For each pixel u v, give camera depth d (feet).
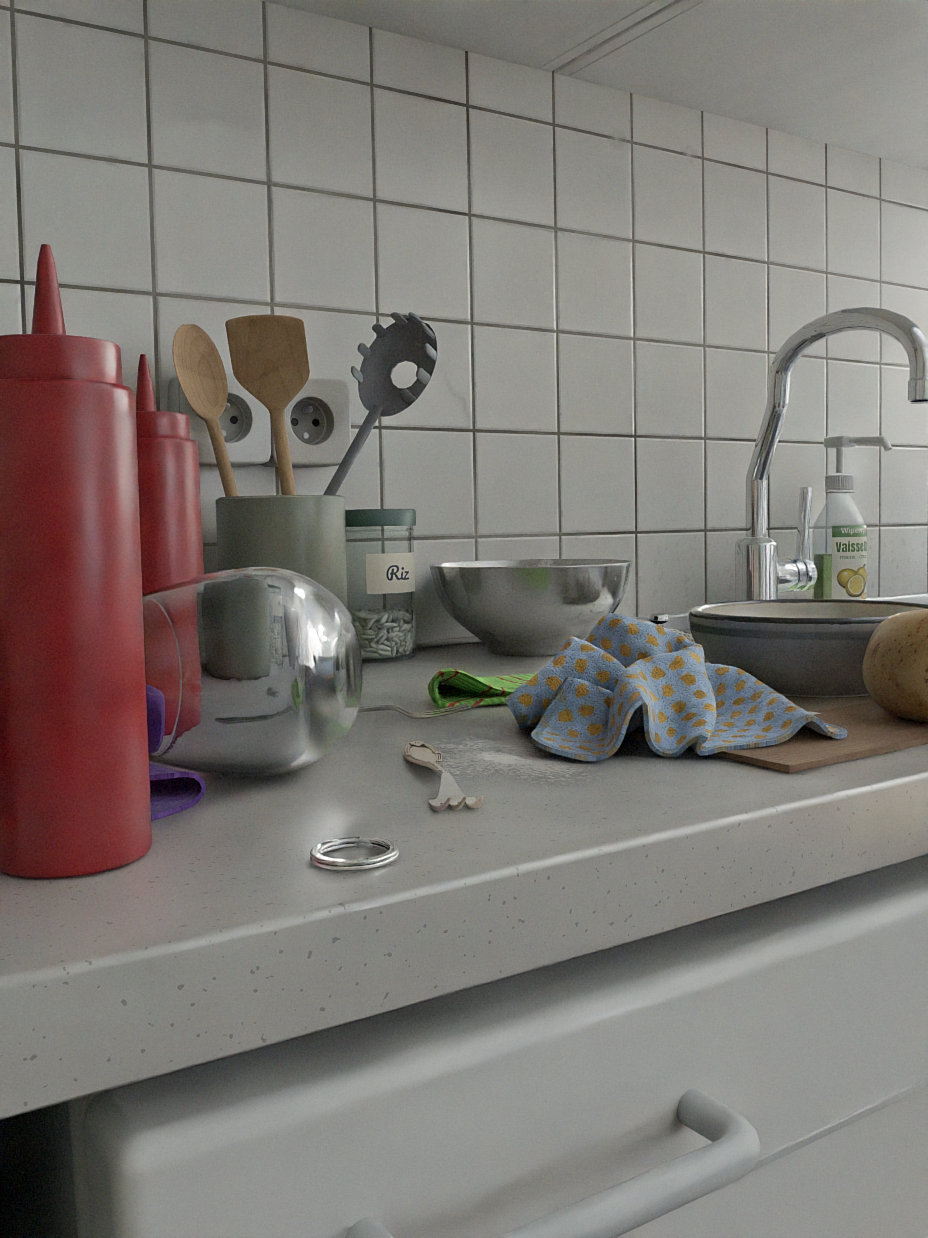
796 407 4.221
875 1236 1.610
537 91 3.497
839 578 4.000
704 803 1.456
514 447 3.524
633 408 3.782
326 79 3.106
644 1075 1.336
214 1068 1.147
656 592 3.884
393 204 3.243
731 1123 1.302
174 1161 1.020
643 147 3.744
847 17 3.150
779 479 4.191
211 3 2.916
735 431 4.051
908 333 3.264
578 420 3.657
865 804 1.525
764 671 2.170
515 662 2.959
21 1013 0.931
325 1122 1.103
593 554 3.722
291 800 1.516
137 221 2.846
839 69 3.525
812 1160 1.519
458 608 3.032
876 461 4.496
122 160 2.816
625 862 1.291
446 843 1.298
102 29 2.769
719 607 2.505
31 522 1.146
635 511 3.812
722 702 1.952
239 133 2.979
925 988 1.638
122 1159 1.006
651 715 1.751
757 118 3.959
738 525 4.086
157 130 2.859
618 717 1.743
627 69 3.507
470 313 3.408
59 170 2.734
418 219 3.291
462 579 2.970
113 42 2.786
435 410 3.360
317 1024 1.085
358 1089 1.127
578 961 1.413
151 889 1.150
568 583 2.911
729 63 3.470
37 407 1.137
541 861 1.230
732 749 1.719
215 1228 1.044
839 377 4.346
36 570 1.151
